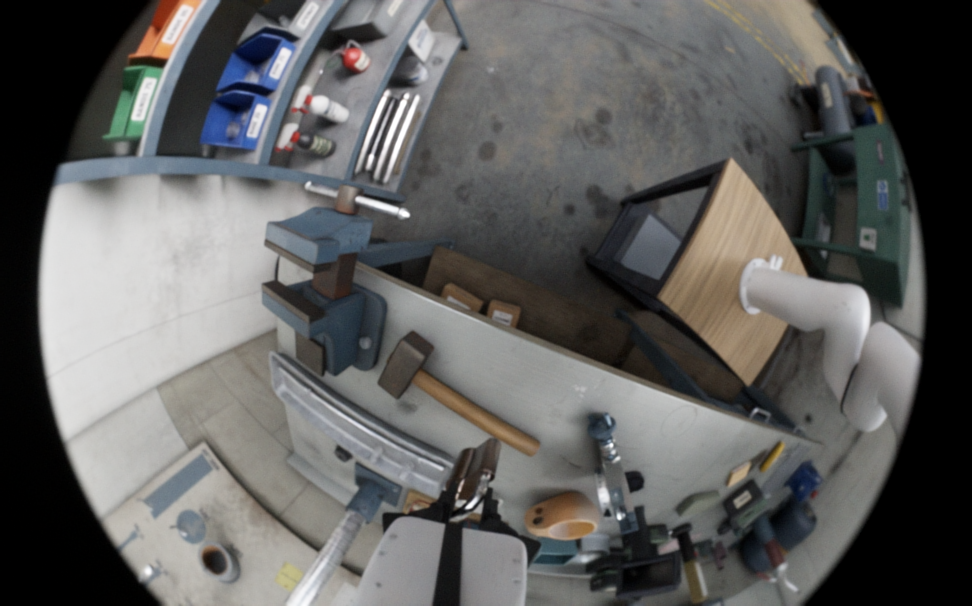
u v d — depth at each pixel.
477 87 1.008
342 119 0.666
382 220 1.273
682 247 0.398
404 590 0.065
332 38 0.568
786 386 0.755
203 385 0.534
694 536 0.372
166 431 0.279
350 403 0.414
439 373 0.361
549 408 0.340
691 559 0.247
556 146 1.022
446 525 0.134
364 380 0.398
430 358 0.358
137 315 0.272
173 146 0.257
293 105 0.466
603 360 0.987
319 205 1.094
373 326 0.346
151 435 0.214
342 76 0.640
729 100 0.681
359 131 0.690
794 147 0.545
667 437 0.315
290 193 0.875
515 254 1.184
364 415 0.402
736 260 0.344
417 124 1.001
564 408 0.336
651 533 0.346
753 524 0.307
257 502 0.353
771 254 0.312
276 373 0.440
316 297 0.280
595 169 1.012
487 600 0.066
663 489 0.343
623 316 1.056
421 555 0.096
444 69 0.905
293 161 0.762
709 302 0.379
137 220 0.217
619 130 0.934
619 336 0.950
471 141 1.090
